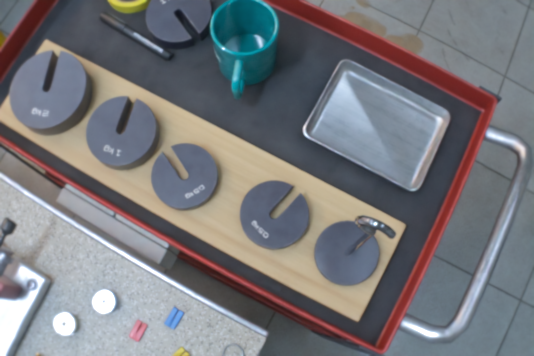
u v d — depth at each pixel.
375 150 0.694
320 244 0.640
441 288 1.428
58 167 0.686
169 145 0.680
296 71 0.723
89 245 0.652
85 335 0.624
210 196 0.655
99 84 0.701
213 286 1.426
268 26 0.684
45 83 0.674
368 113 0.707
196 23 0.715
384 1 1.648
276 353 1.383
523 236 1.465
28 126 0.654
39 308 0.631
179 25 0.714
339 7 1.639
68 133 0.683
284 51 0.730
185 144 0.665
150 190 0.665
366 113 0.707
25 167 1.502
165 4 0.722
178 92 0.714
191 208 0.651
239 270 0.657
